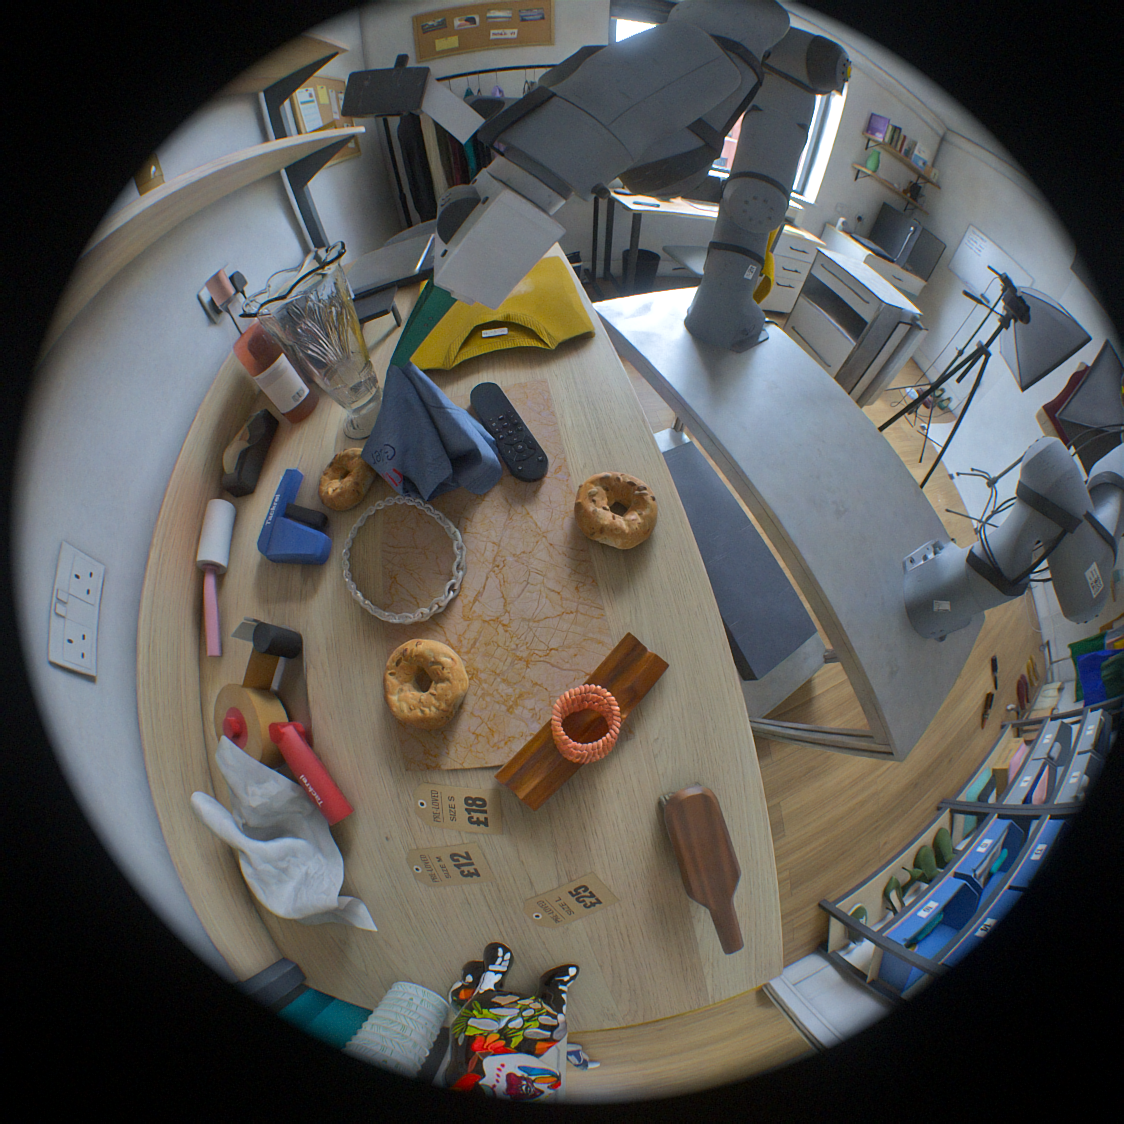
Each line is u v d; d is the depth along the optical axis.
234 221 0.271
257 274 0.423
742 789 0.260
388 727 0.281
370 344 0.520
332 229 0.714
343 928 0.153
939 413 1.850
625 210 1.705
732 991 0.122
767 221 0.343
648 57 0.061
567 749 0.249
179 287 0.206
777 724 0.750
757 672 0.902
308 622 0.319
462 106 0.088
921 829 0.703
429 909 0.193
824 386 0.629
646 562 0.357
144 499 0.224
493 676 0.306
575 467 0.402
